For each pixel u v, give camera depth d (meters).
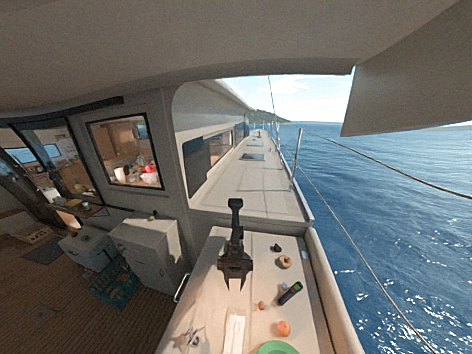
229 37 0.368
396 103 0.349
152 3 0.228
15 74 0.475
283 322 0.524
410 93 0.312
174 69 0.605
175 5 0.237
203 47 0.422
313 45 0.395
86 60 0.401
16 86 0.580
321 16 0.268
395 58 0.352
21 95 0.696
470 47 0.242
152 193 1.270
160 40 0.355
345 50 0.405
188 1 0.231
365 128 0.485
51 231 2.223
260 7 0.251
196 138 1.200
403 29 0.308
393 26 0.297
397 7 0.254
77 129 1.081
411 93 0.310
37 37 0.302
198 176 1.310
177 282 1.328
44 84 0.557
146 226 1.184
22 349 1.035
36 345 1.039
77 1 0.223
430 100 0.274
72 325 1.122
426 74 0.285
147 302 1.348
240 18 0.285
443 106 0.255
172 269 1.234
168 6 0.238
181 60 0.513
